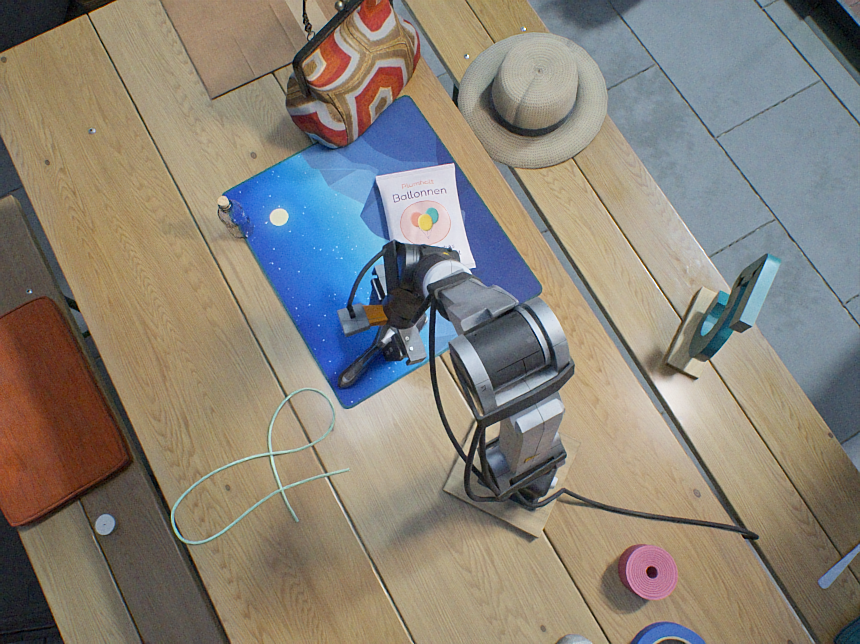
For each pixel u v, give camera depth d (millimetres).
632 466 971
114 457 1247
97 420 1267
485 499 774
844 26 2032
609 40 2058
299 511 961
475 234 1064
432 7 1537
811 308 1830
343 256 1057
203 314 1039
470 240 1062
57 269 1886
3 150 1985
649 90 2012
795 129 1972
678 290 1354
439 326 1026
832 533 1230
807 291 1843
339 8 929
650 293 1353
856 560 1217
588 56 1493
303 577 937
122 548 1238
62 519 1253
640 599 925
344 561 942
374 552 945
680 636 889
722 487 1253
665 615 919
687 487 963
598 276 1364
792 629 913
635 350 1323
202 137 1119
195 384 1010
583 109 1452
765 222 1897
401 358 937
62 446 1256
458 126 1118
